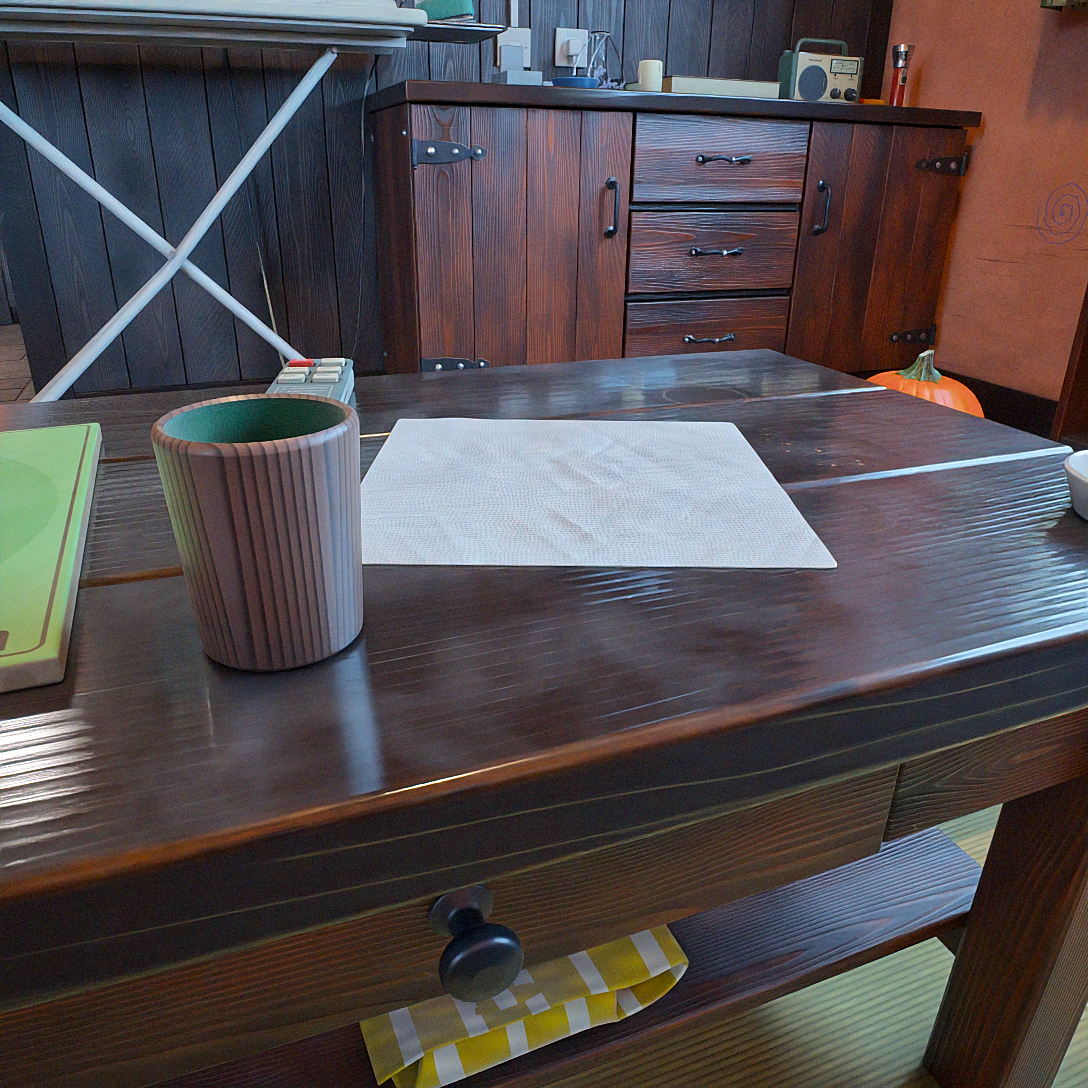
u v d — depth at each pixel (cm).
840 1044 60.8
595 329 192.0
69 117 175.3
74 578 32.3
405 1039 43.5
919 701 28.9
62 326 189.7
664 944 47.9
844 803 36.1
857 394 63.7
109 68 174.5
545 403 60.0
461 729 25.1
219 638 27.3
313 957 28.6
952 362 232.1
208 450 24.2
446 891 24.3
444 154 165.7
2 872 19.6
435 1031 43.5
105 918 20.5
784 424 55.8
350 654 28.9
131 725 25.0
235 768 23.3
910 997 64.4
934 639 30.2
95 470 44.9
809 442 52.2
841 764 28.6
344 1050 44.9
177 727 24.9
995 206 212.2
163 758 23.6
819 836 36.3
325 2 159.1
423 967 30.7
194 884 21.0
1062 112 191.7
